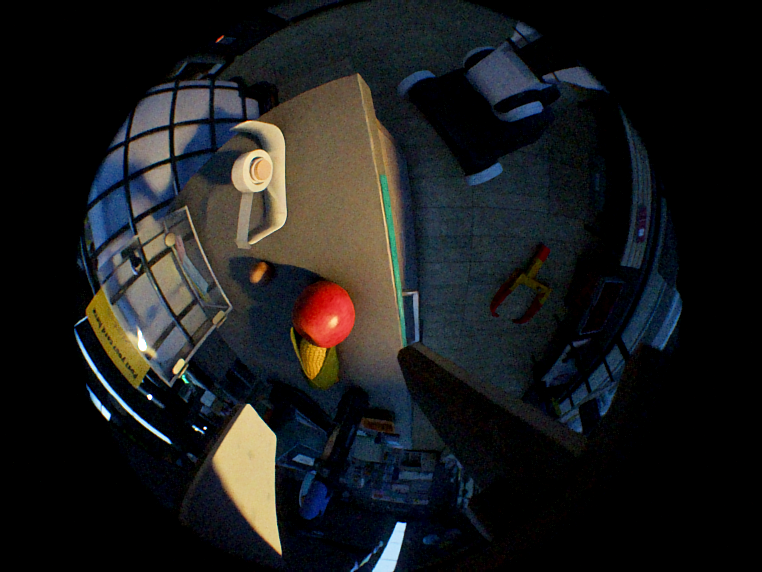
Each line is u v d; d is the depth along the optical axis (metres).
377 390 0.348
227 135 0.454
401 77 0.517
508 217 0.849
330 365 0.242
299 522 0.120
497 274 1.067
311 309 0.161
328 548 0.822
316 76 0.533
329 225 0.168
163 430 1.425
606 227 0.578
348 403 0.324
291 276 0.215
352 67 0.494
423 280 1.215
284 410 0.418
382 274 0.188
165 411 2.522
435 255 1.097
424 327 1.459
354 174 0.136
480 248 1.002
